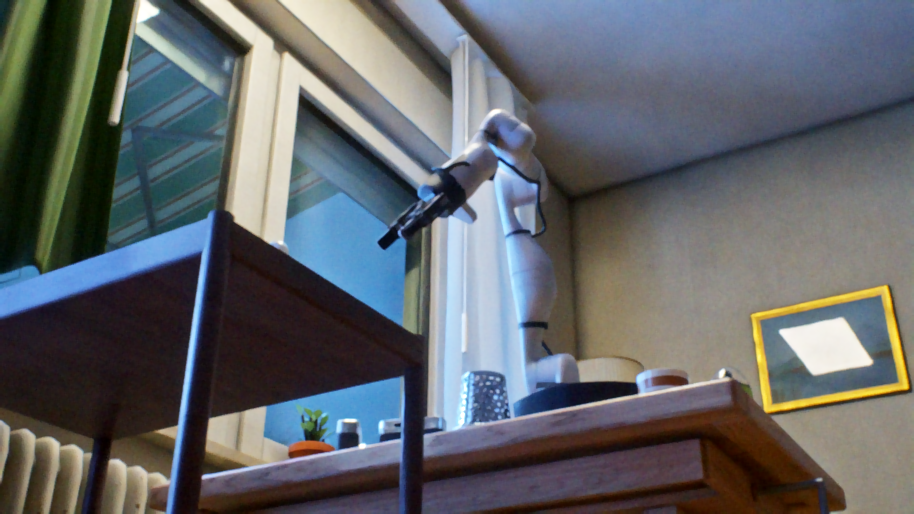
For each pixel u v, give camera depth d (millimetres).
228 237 1109
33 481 1716
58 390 1475
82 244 1890
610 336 4158
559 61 3711
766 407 3684
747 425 1377
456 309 2993
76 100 1816
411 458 1329
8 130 1744
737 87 3841
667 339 4019
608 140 4153
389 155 3410
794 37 3589
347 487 1703
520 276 2128
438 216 1715
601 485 1471
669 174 4333
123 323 1266
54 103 1798
